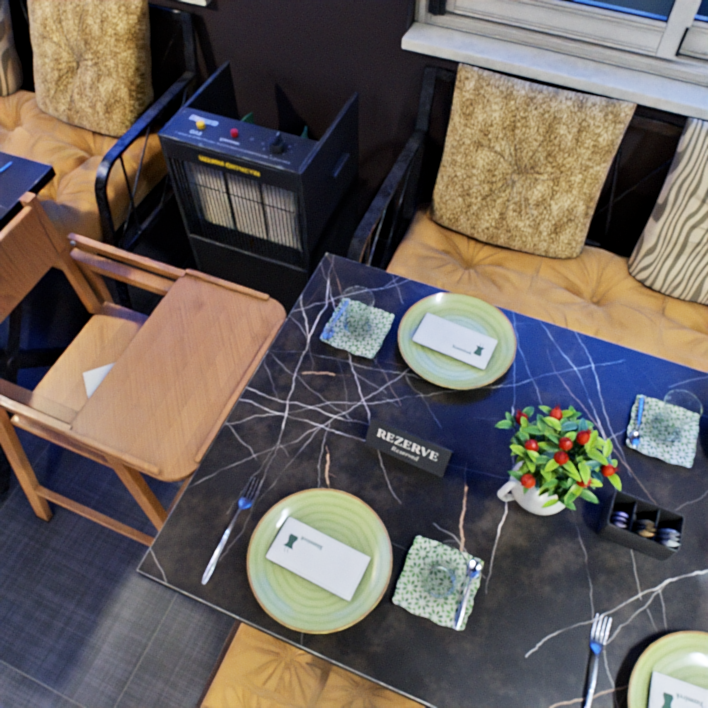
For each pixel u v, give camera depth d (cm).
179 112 173.1
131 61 190.3
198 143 165.5
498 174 166.5
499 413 119.4
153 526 183.4
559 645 96.7
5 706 157.1
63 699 158.1
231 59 200.1
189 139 166.5
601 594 100.9
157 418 120.1
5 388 125.8
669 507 108.8
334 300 134.7
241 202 183.0
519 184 166.5
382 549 103.3
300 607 99.3
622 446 115.4
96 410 121.1
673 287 162.4
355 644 97.1
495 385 122.8
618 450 114.9
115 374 125.6
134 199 203.1
